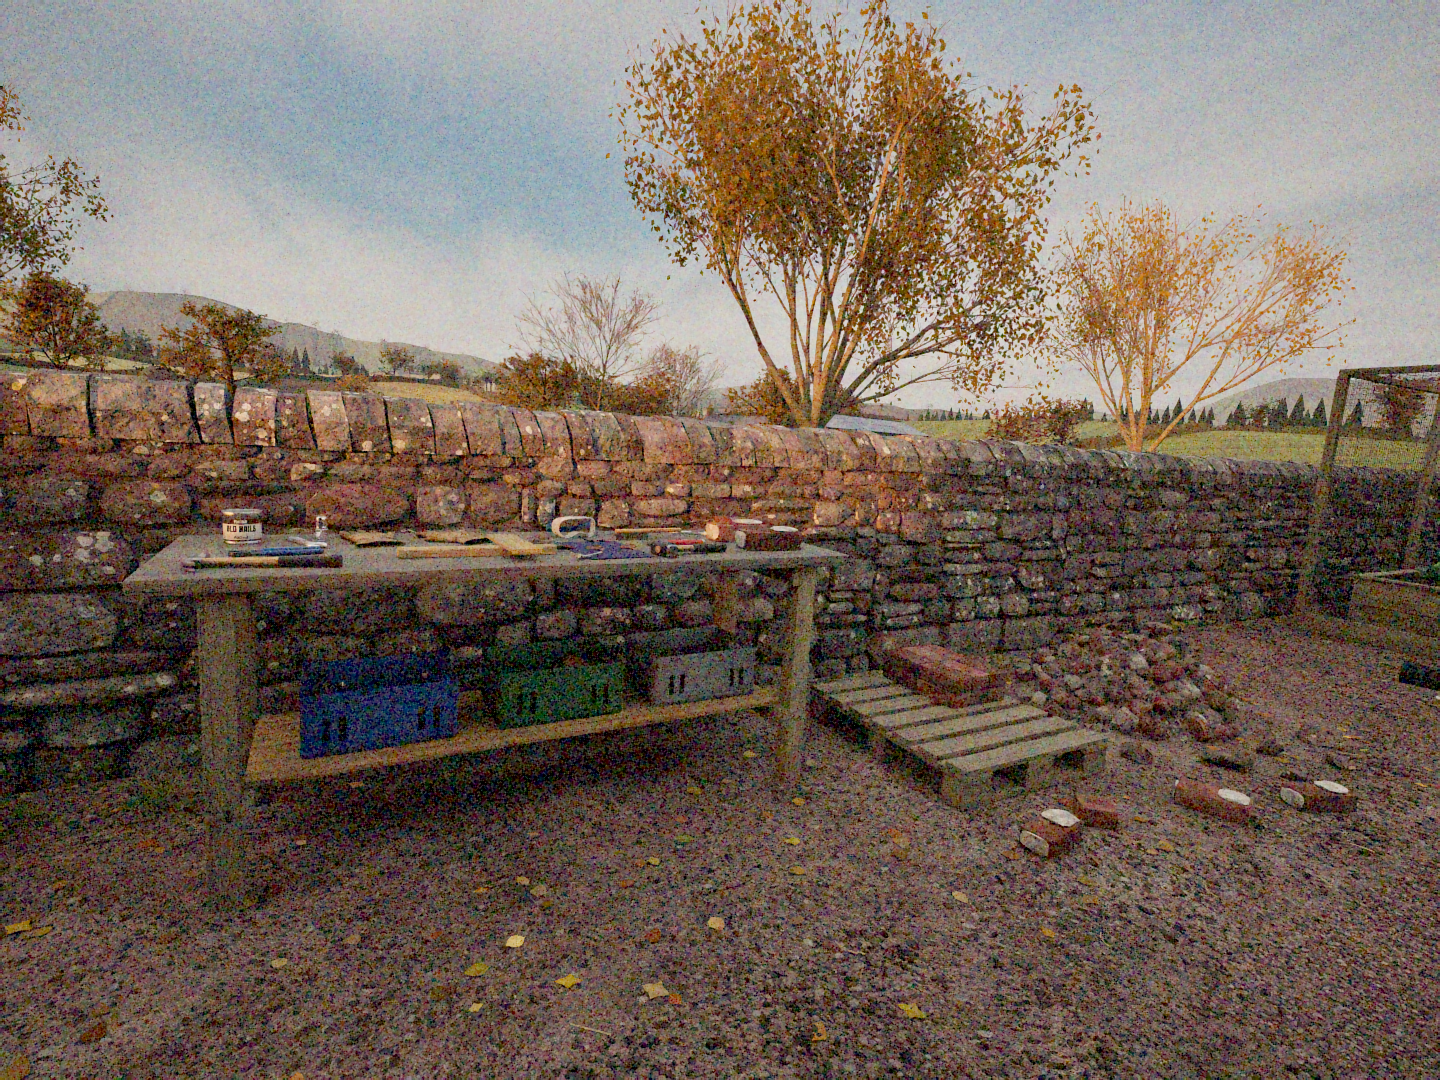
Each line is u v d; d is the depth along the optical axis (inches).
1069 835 88.83
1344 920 78.97
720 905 74.22
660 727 117.74
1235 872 86.52
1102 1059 58.67
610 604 125.19
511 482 113.05
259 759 75.95
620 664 92.46
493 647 95.81
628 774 101.03
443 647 112.47
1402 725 142.15
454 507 109.26
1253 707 146.77
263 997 59.74
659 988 62.51
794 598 98.32
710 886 77.20
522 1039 56.92
